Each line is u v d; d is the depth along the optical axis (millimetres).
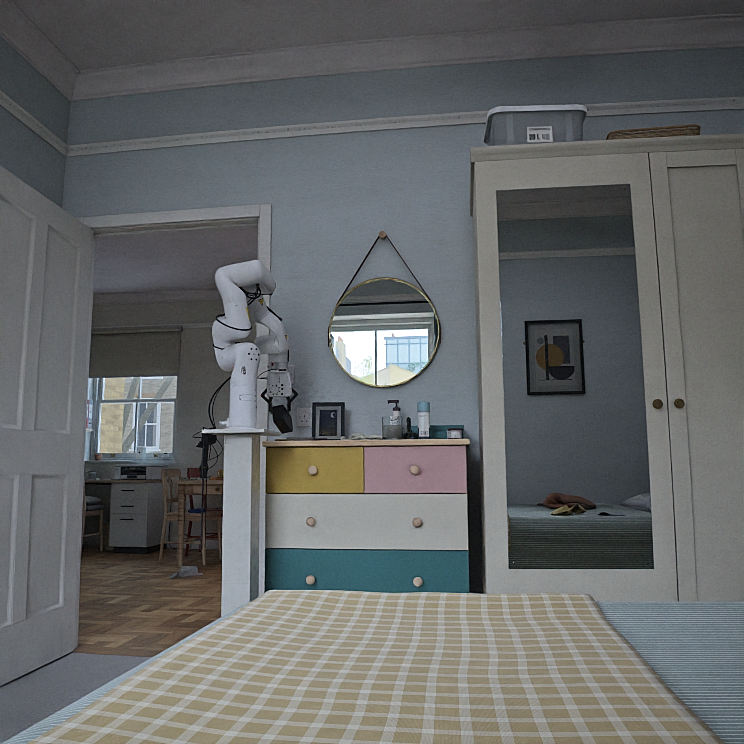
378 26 3075
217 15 2983
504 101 3142
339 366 3075
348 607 1157
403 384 3023
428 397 2999
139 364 7653
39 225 2871
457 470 2505
